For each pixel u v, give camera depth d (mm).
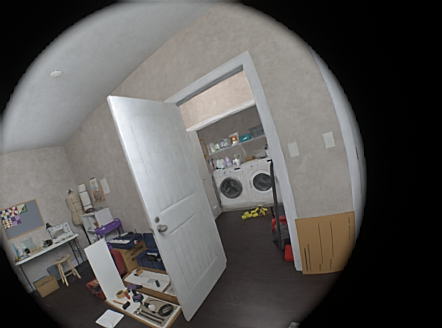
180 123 1803
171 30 1515
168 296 1663
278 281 1453
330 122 1101
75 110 2434
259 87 1314
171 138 1650
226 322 1229
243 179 3539
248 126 3914
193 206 1696
